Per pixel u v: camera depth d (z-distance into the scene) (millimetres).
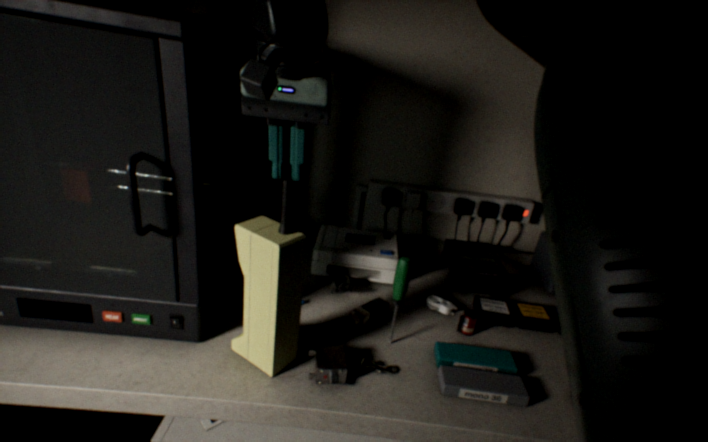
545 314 829
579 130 148
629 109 138
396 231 1129
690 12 130
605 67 145
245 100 458
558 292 150
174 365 627
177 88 507
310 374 615
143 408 590
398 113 998
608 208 138
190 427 745
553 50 166
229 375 621
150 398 582
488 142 1021
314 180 1075
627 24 143
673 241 125
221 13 924
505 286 903
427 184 1070
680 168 126
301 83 448
